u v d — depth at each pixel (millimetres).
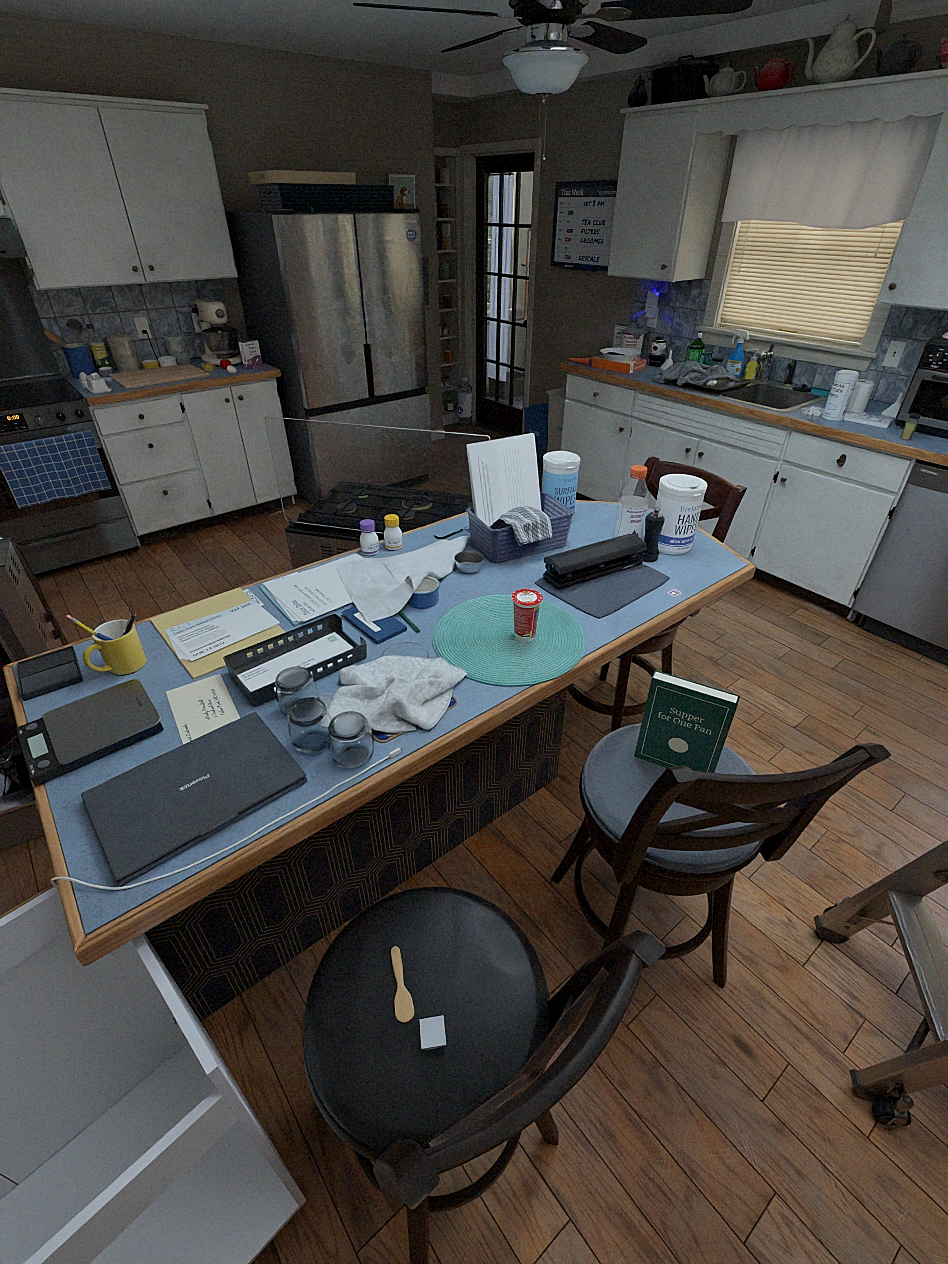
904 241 2541
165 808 983
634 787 1375
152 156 3094
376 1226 1261
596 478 3974
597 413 3769
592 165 3855
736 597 3265
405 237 3567
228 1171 1246
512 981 1035
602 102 3655
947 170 2361
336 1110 898
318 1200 1294
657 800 1037
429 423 4280
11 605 1989
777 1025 1569
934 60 2502
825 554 2982
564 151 3973
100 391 3186
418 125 4122
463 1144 586
